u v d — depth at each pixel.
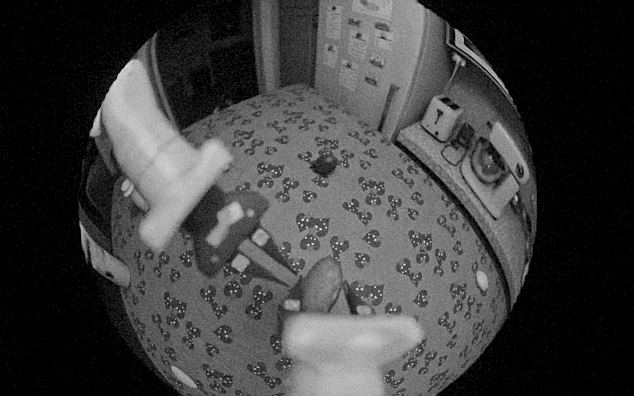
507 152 0.383
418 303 0.400
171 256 0.443
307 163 0.623
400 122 0.808
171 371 0.236
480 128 0.768
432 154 0.710
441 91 0.826
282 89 0.903
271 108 0.796
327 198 0.557
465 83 0.671
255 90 2.659
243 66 2.547
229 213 0.182
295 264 0.459
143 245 0.447
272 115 0.765
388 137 0.856
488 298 0.362
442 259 0.461
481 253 0.460
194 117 2.324
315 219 0.523
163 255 0.441
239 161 0.624
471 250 0.469
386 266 0.458
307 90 0.899
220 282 0.423
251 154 0.641
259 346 0.347
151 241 0.097
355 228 0.512
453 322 0.352
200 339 0.334
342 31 0.627
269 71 1.275
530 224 0.422
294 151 0.651
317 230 0.507
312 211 0.535
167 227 0.102
